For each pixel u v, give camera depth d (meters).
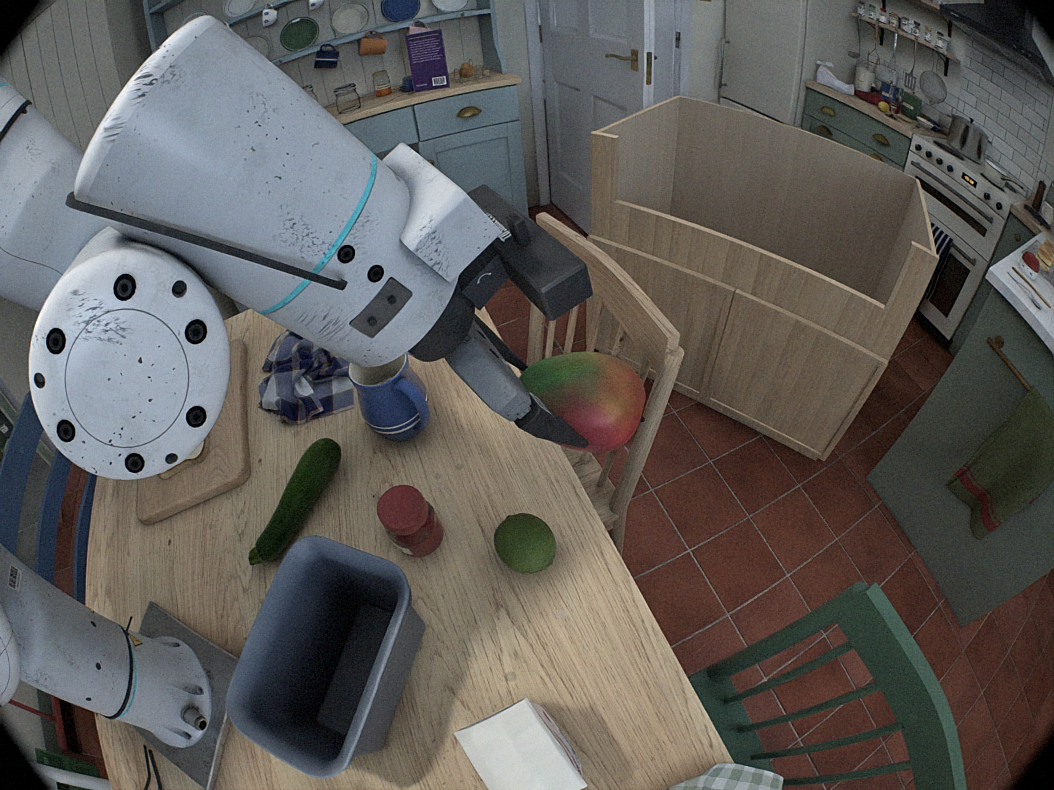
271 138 0.136
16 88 0.495
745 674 0.987
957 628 0.881
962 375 0.845
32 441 0.511
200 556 0.510
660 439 1.509
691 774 0.328
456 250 0.210
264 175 0.140
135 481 0.594
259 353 0.774
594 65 1.600
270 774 0.325
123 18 0.745
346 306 0.197
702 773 0.311
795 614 1.072
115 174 0.100
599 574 0.489
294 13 1.327
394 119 1.594
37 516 1.330
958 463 0.904
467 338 0.281
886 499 1.230
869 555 1.139
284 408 0.645
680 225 1.121
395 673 0.379
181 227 0.132
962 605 0.882
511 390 0.276
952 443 0.920
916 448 1.066
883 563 1.111
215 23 0.105
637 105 1.486
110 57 0.767
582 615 0.459
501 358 0.302
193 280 0.143
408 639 0.405
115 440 0.132
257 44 1.348
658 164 1.467
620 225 1.243
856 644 0.354
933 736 0.219
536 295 0.248
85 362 0.113
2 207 0.092
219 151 0.122
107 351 0.119
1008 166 1.147
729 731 0.572
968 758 0.528
